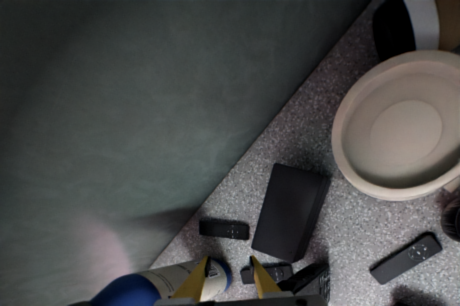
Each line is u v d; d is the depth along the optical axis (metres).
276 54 0.222
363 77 0.184
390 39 0.201
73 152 0.184
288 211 0.274
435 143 0.188
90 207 0.237
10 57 0.125
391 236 0.280
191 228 0.373
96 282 0.359
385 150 0.200
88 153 0.191
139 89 0.175
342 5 0.222
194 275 0.161
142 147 0.217
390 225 0.278
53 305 0.340
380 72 0.179
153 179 0.257
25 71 0.132
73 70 0.144
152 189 0.269
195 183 0.308
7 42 0.120
